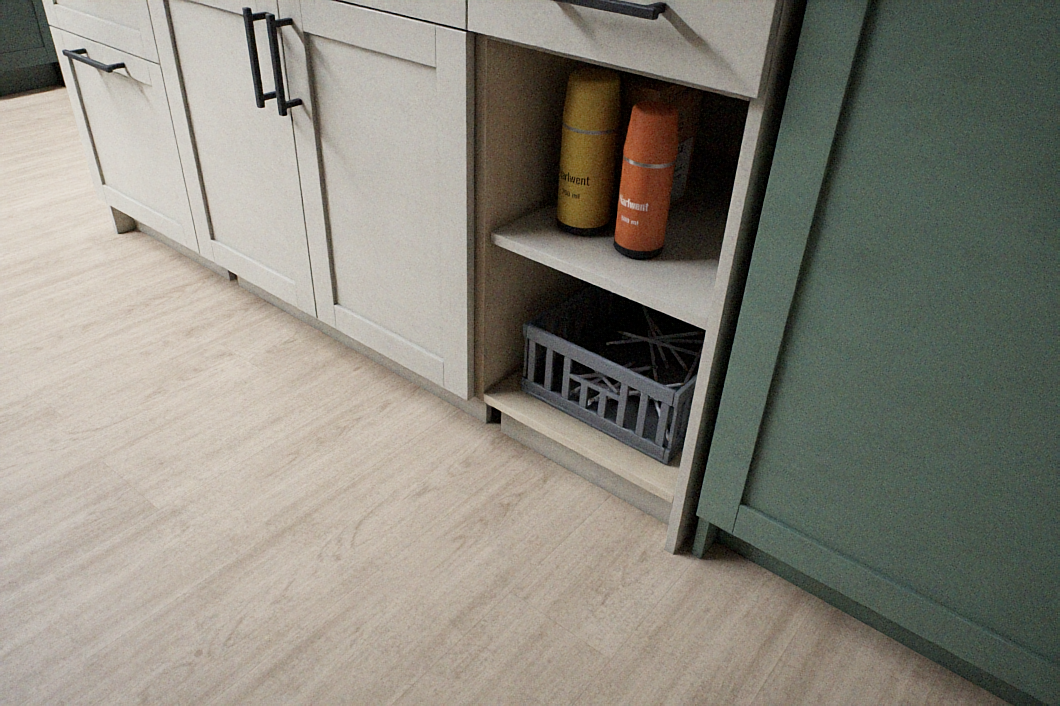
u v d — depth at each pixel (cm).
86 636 111.6
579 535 130.6
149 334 174.1
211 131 159.6
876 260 88.2
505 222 127.4
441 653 111.5
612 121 115.6
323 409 155.0
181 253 204.8
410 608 117.5
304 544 126.8
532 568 124.6
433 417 154.3
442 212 125.4
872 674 111.3
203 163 166.8
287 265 162.7
